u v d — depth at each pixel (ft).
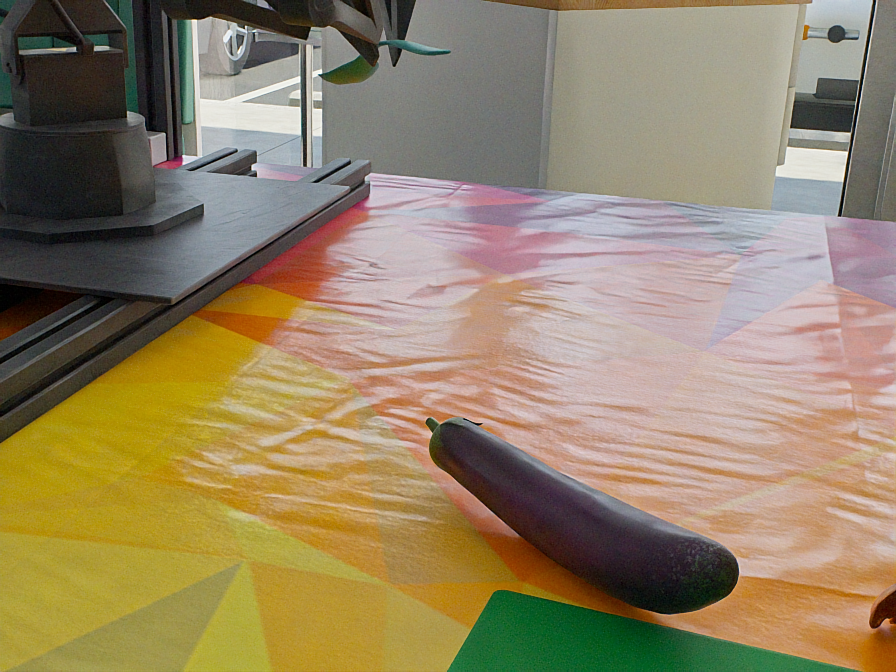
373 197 4.344
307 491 2.156
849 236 4.051
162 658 1.670
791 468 2.321
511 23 6.482
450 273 3.475
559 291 3.349
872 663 1.721
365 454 2.310
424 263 3.563
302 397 2.565
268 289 3.269
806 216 4.304
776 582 1.920
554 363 2.813
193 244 3.124
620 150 6.743
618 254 3.735
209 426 2.407
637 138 6.795
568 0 6.176
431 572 1.909
